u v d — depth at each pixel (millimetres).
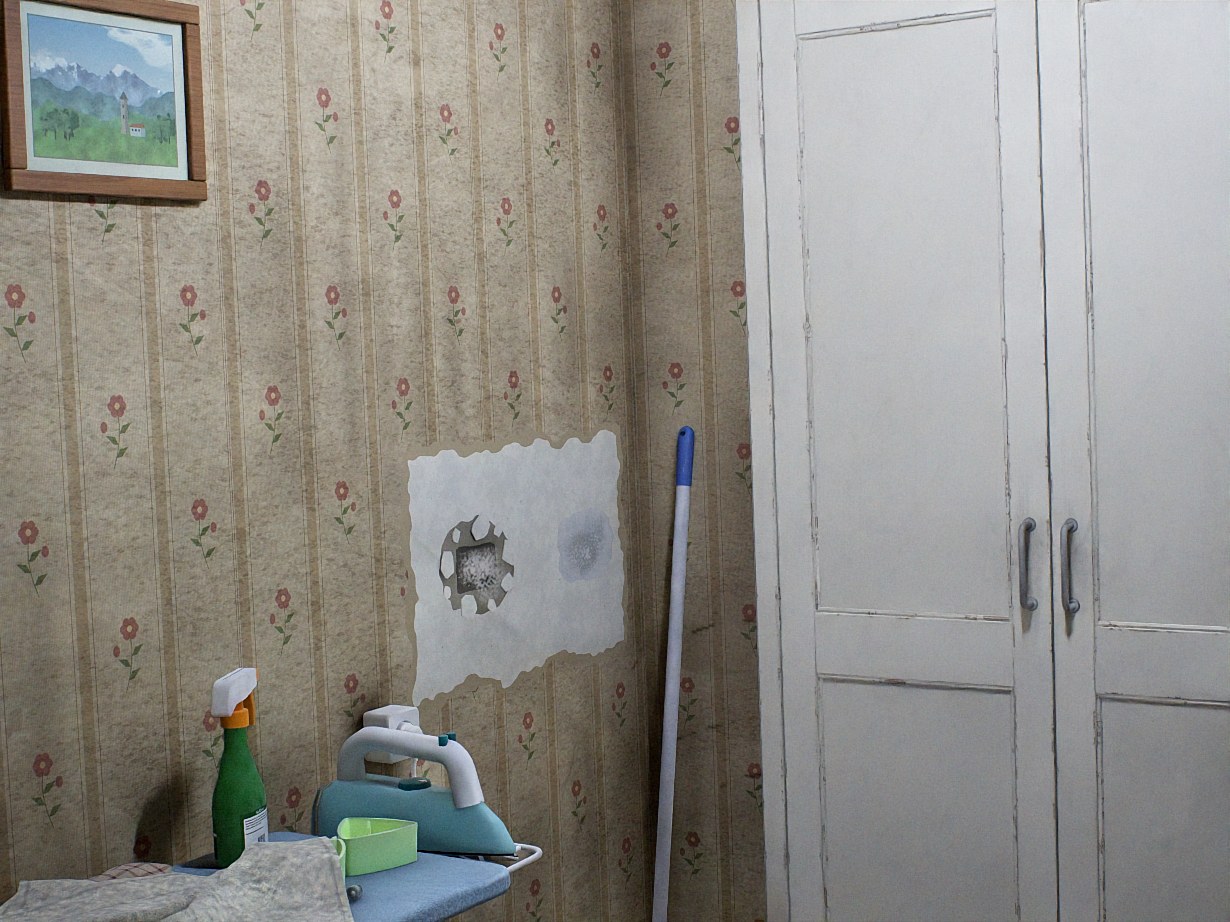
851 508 2944
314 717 2469
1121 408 2695
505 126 2828
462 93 2738
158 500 2236
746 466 3031
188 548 2278
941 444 2853
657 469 3125
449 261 2713
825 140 2922
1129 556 2704
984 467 2817
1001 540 2811
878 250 2887
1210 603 2645
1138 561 2698
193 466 2285
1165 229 2641
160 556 2239
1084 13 2679
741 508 3042
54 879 2101
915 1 2815
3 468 2043
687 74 3038
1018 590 2793
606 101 3064
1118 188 2674
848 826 2988
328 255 2492
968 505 2836
